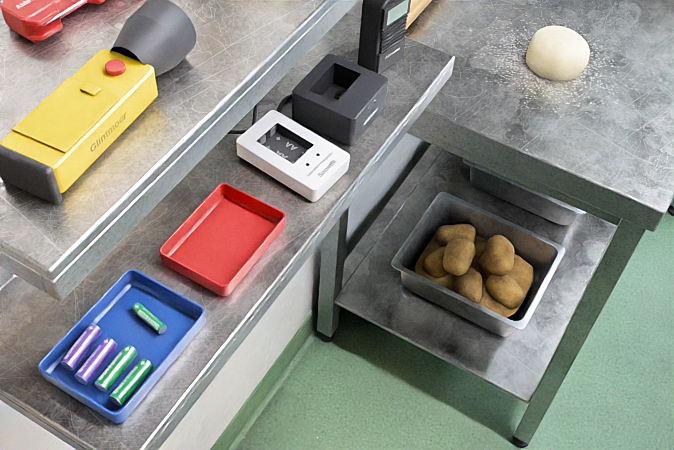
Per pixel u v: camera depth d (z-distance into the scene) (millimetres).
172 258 896
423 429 1920
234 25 665
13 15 625
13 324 836
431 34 1437
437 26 1451
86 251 533
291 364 2004
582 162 1259
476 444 1903
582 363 2052
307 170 953
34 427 1073
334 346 2047
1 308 848
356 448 1882
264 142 991
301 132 989
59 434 785
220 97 611
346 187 976
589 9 1505
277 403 1942
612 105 1345
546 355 1830
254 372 1798
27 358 813
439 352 1821
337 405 1947
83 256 532
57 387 795
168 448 1536
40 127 538
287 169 952
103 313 847
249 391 1825
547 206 2029
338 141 1023
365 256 1978
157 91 611
